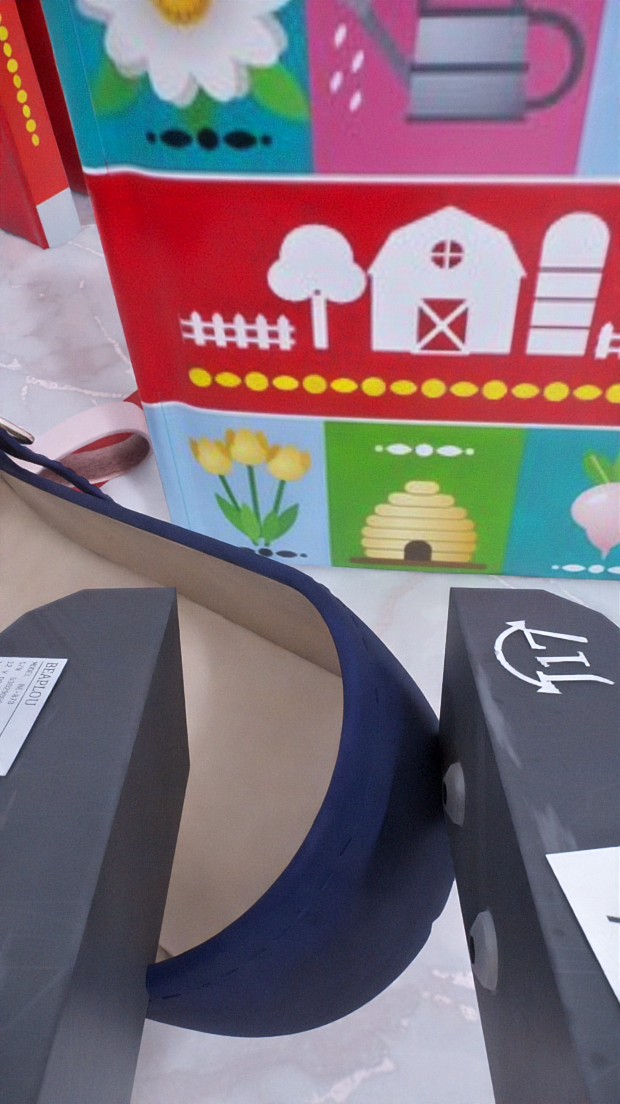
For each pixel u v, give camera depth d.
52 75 0.426
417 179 0.192
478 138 0.184
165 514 0.324
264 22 0.172
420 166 0.190
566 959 0.056
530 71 0.173
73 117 0.194
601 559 0.280
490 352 0.224
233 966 0.081
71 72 0.186
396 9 0.167
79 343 0.395
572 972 0.055
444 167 0.189
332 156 0.191
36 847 0.065
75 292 0.421
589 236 0.198
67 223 0.446
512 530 0.273
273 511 0.280
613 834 0.066
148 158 0.198
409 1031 0.211
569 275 0.206
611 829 0.066
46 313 0.411
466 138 0.184
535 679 0.083
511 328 0.218
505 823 0.069
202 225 0.207
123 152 0.200
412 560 0.290
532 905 0.061
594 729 0.076
